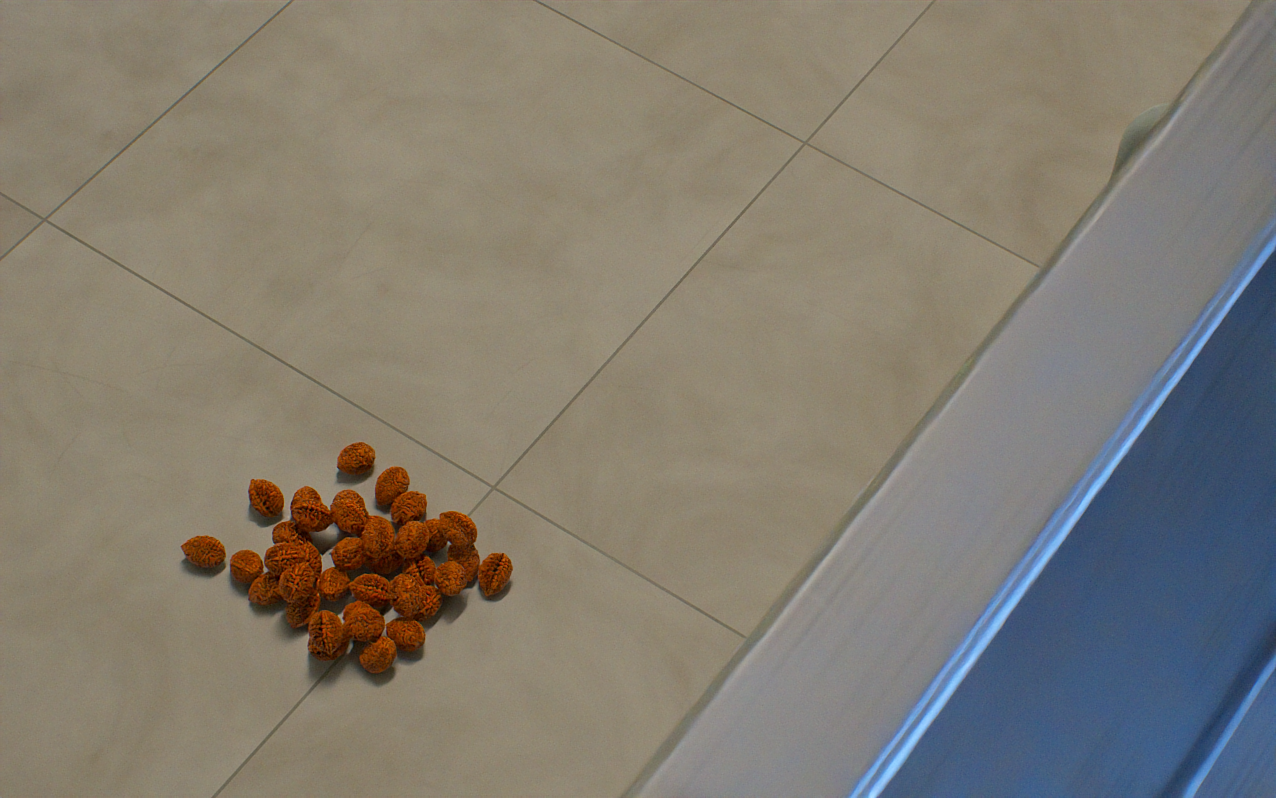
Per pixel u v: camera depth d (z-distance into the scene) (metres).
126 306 1.612
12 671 1.457
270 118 1.711
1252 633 0.721
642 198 1.691
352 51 1.751
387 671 1.473
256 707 1.454
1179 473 0.515
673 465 1.569
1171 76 1.787
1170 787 0.716
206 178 1.677
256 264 1.639
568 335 1.622
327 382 1.588
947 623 0.435
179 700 1.453
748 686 0.426
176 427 1.562
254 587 1.485
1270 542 0.669
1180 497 0.528
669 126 1.730
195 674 1.464
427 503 1.541
